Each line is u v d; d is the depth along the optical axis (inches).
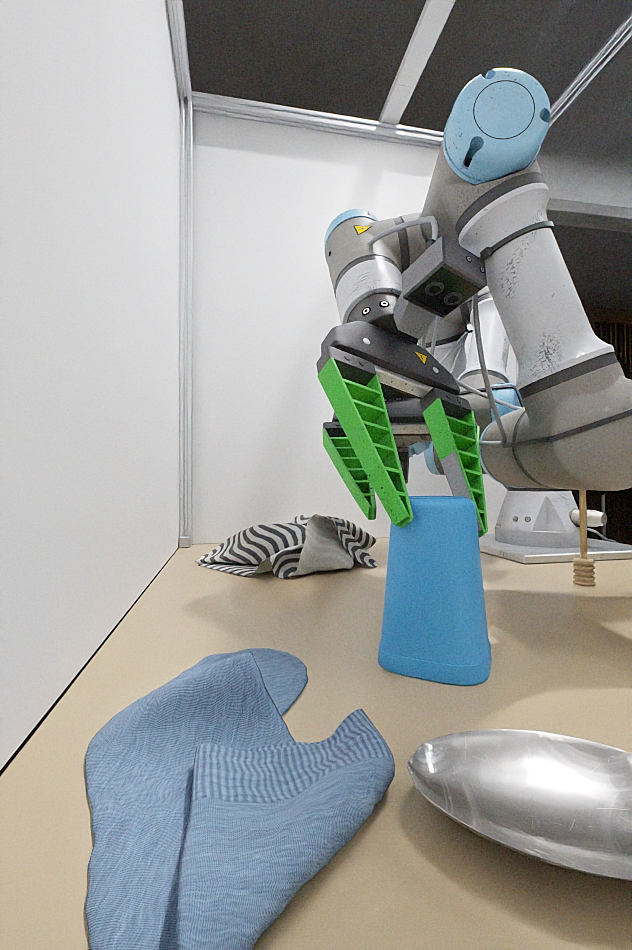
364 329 12.69
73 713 8.03
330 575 19.52
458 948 3.97
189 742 6.65
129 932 4.02
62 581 8.79
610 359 10.91
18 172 7.00
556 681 9.18
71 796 5.92
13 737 6.81
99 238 11.31
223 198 30.33
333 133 32.02
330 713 7.98
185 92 28.78
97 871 4.69
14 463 6.86
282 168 31.20
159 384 20.71
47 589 8.07
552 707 8.14
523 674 9.52
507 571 20.13
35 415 7.59
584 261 113.61
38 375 7.72
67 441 9.07
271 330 30.79
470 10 52.60
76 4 9.66
